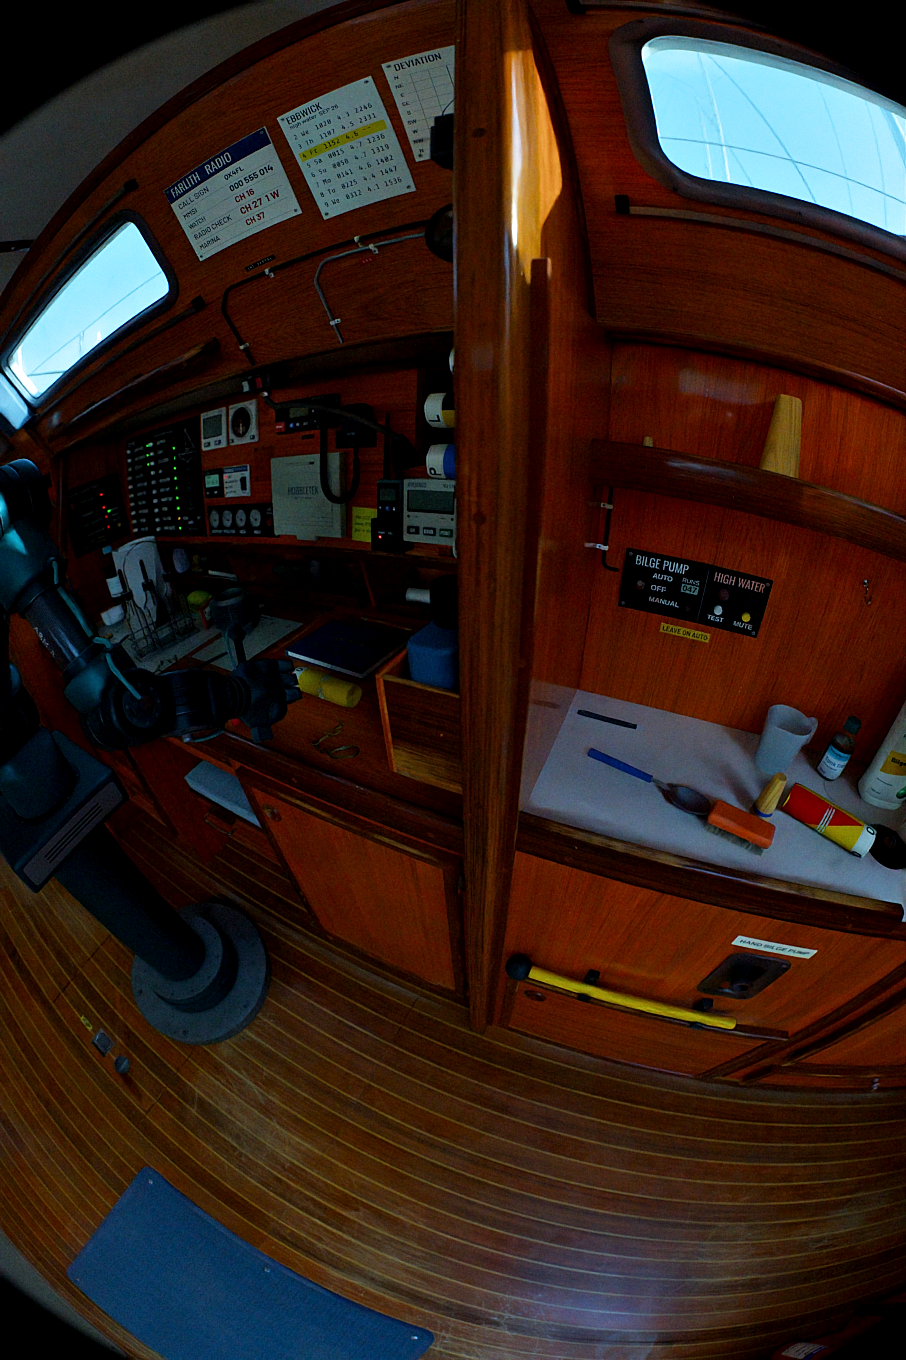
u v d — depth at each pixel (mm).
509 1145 763
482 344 210
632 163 187
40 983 900
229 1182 592
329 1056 944
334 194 271
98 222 237
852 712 559
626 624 656
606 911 525
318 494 881
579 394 345
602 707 718
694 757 620
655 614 628
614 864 469
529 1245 525
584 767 609
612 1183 651
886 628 472
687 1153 683
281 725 745
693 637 620
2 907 1080
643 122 134
